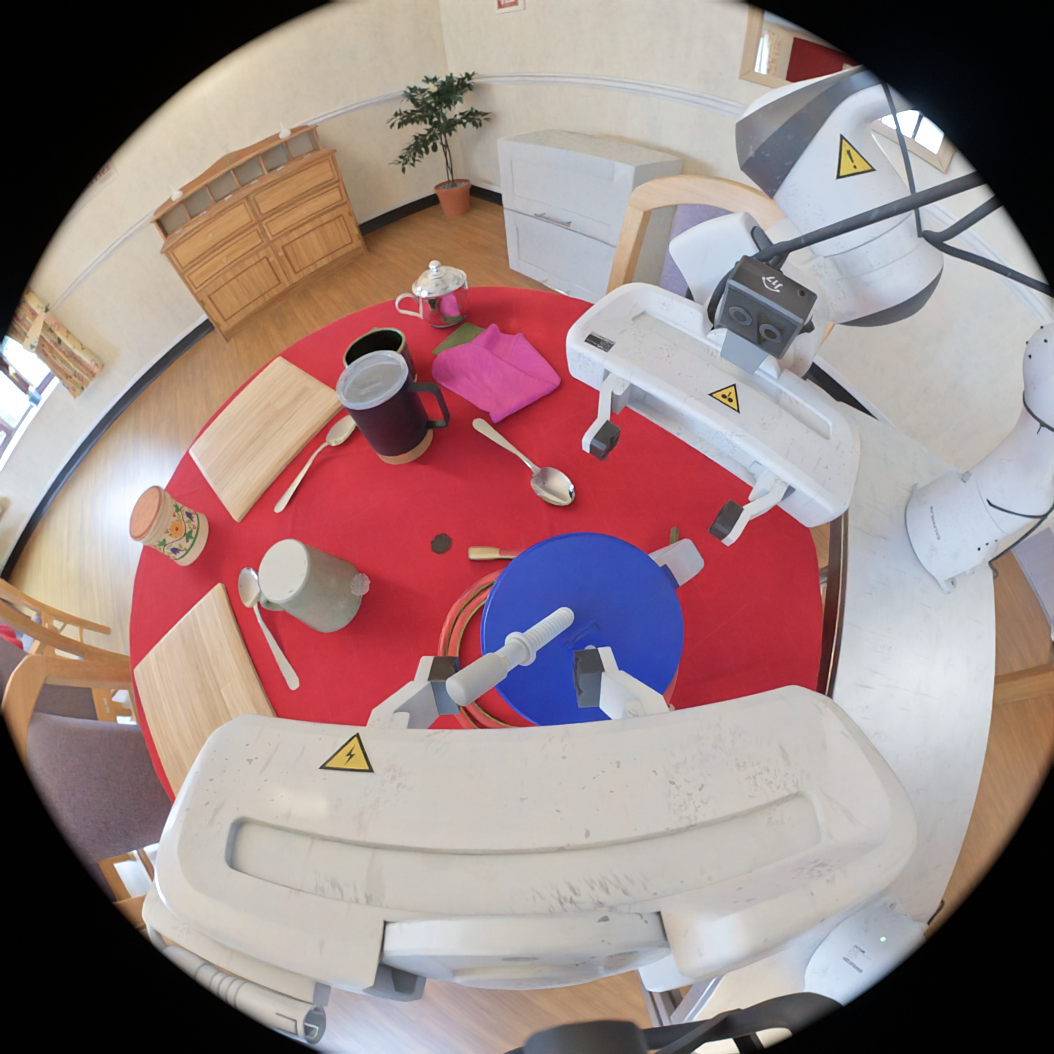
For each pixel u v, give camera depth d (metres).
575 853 0.066
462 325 0.594
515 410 0.506
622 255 0.673
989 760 0.739
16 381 0.921
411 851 0.065
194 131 0.859
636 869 0.061
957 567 0.346
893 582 0.392
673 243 0.210
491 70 1.327
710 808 0.070
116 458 1.589
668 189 0.516
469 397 0.527
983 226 0.420
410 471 0.485
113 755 0.307
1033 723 0.722
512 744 0.094
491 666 0.128
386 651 0.396
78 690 0.559
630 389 0.225
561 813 0.074
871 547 0.414
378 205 2.176
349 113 1.424
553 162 1.157
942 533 0.356
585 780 0.082
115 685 0.401
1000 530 0.267
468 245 2.057
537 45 1.027
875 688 0.342
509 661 0.130
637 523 0.444
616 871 0.061
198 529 0.445
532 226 1.538
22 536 1.352
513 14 0.871
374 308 0.641
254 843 0.058
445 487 0.473
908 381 1.074
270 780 0.075
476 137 1.928
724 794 0.073
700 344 0.216
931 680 0.332
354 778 0.080
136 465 1.535
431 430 0.497
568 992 0.646
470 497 0.466
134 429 1.671
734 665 0.374
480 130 1.847
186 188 1.118
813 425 0.193
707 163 1.133
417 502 0.466
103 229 0.863
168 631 0.404
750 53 0.549
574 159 1.089
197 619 0.399
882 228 0.129
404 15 0.912
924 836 0.243
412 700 0.122
